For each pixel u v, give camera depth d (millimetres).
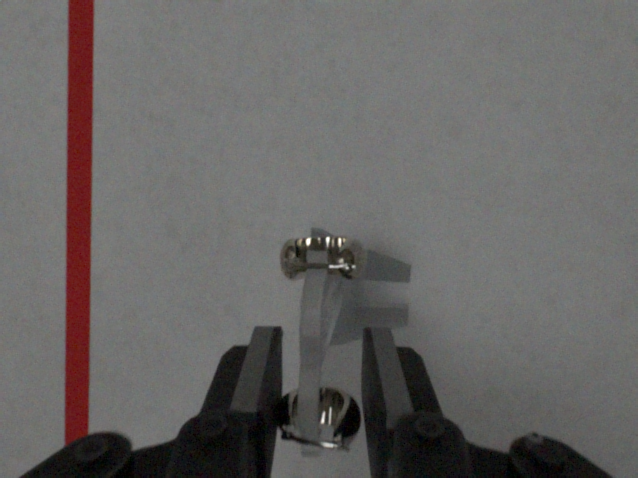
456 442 81
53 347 214
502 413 174
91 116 200
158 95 193
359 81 175
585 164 161
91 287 207
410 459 77
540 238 166
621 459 166
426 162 172
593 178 161
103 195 202
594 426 167
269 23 180
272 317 190
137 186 198
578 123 160
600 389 166
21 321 217
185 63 189
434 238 174
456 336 175
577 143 161
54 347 214
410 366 112
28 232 212
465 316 174
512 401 172
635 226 159
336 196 180
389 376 101
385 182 176
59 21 200
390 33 171
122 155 199
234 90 186
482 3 164
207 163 191
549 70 161
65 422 216
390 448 86
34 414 220
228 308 194
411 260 176
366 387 115
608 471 167
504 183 167
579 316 165
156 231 198
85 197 204
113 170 200
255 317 192
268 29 181
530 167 165
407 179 174
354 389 185
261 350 111
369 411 105
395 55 171
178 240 196
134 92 195
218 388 103
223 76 186
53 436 218
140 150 197
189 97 190
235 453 78
